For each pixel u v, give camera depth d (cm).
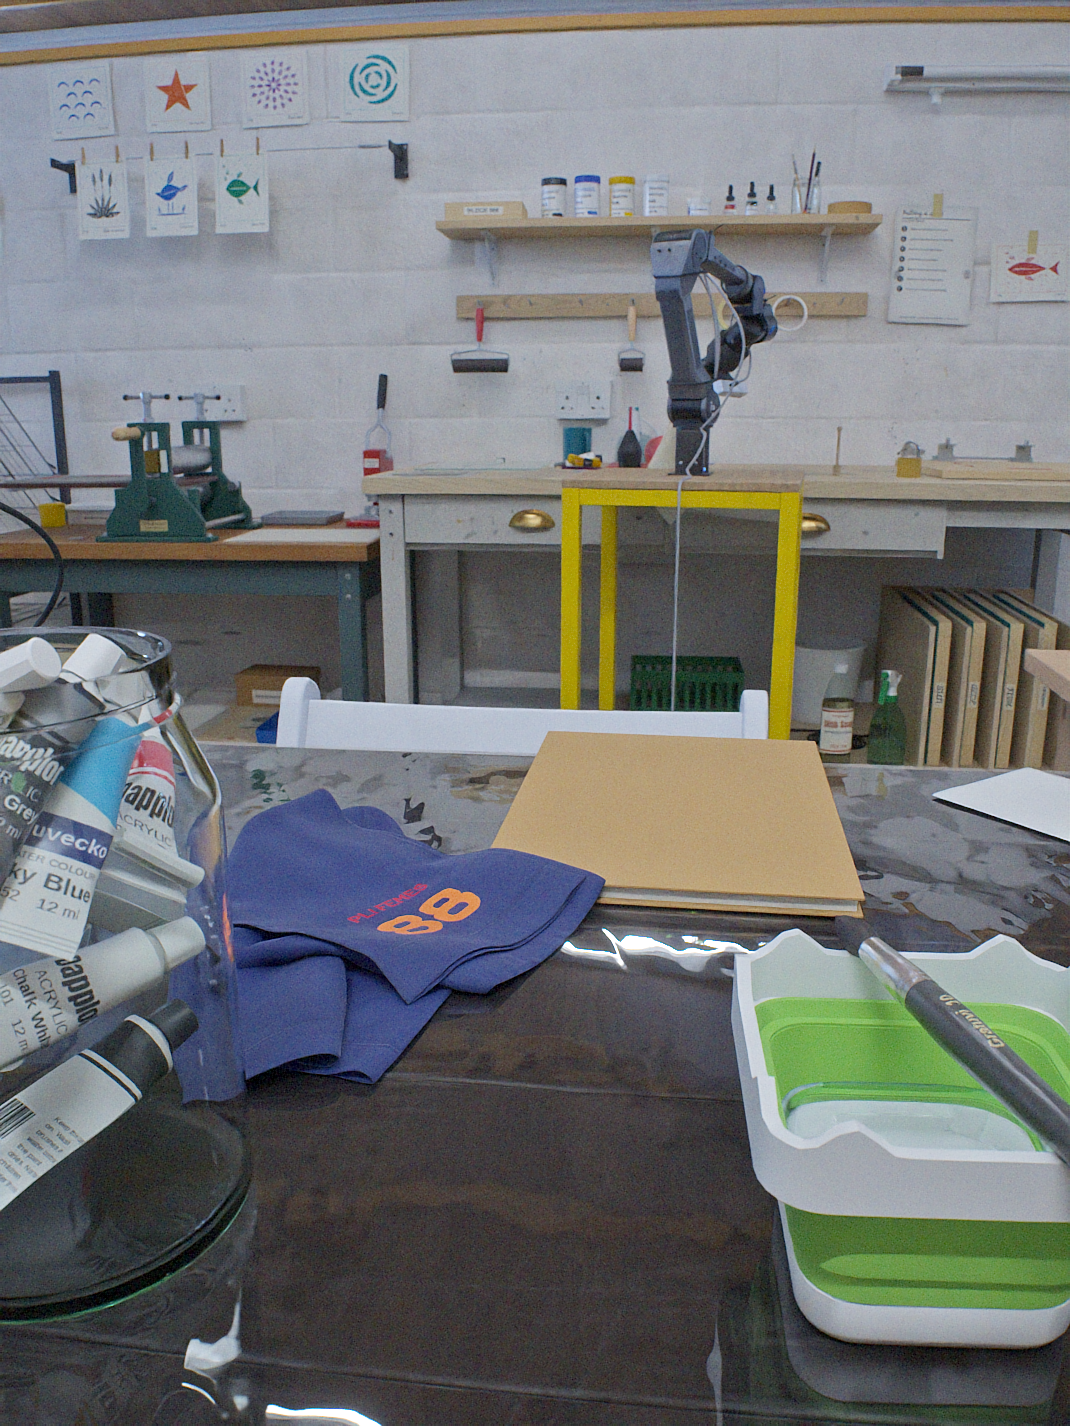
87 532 294.3
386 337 314.1
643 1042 48.6
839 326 298.4
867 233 290.1
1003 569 309.7
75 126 308.7
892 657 290.9
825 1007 39.0
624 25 284.7
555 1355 32.1
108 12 516.5
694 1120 43.2
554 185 287.3
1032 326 292.4
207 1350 32.3
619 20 284.4
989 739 255.5
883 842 71.0
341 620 271.0
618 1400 30.7
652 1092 45.1
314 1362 31.9
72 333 324.9
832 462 307.8
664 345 305.8
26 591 281.3
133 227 314.7
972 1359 31.7
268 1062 45.2
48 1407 30.1
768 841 67.6
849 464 307.6
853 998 39.2
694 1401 30.6
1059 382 294.9
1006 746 259.8
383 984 52.6
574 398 307.6
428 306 310.5
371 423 320.8
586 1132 42.5
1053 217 284.9
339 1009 48.8
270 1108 43.9
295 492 328.7
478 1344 32.6
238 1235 37.0
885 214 290.1
